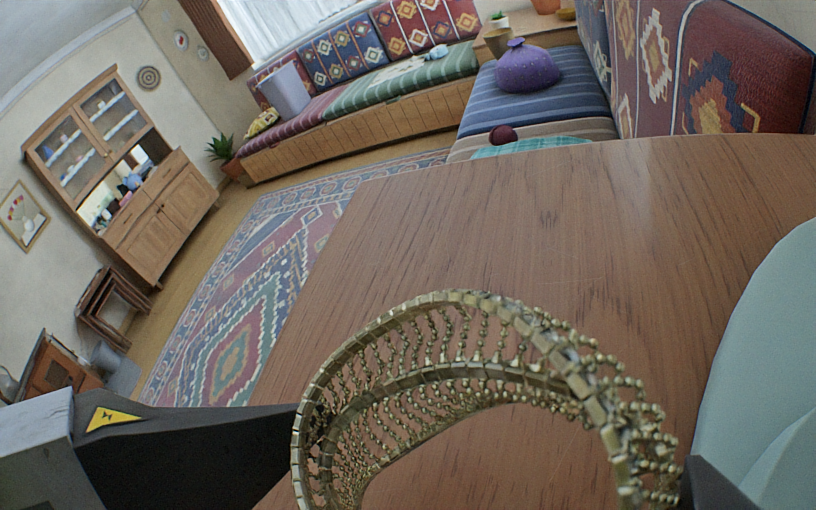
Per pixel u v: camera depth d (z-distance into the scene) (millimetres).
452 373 59
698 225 115
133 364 1953
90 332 2087
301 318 182
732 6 169
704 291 98
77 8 1249
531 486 87
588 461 84
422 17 1934
